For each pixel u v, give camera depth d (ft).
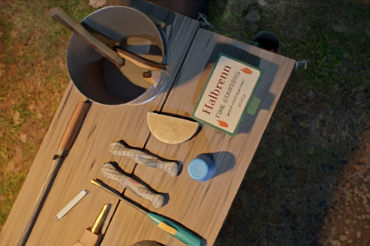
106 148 3.447
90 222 3.422
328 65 5.695
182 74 3.392
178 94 3.385
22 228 3.511
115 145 3.335
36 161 3.536
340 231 5.517
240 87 3.125
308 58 5.746
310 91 5.702
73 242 3.432
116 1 3.527
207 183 3.295
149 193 3.266
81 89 2.949
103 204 3.416
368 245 5.450
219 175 3.285
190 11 5.922
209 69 3.359
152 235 3.334
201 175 2.982
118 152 3.306
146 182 3.373
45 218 3.486
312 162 5.639
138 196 3.279
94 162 3.455
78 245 3.329
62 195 3.477
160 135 3.293
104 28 3.171
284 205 5.646
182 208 3.312
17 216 3.526
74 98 3.524
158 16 3.459
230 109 3.125
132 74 3.410
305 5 5.806
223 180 3.277
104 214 3.349
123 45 3.441
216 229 3.258
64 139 3.356
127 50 3.236
